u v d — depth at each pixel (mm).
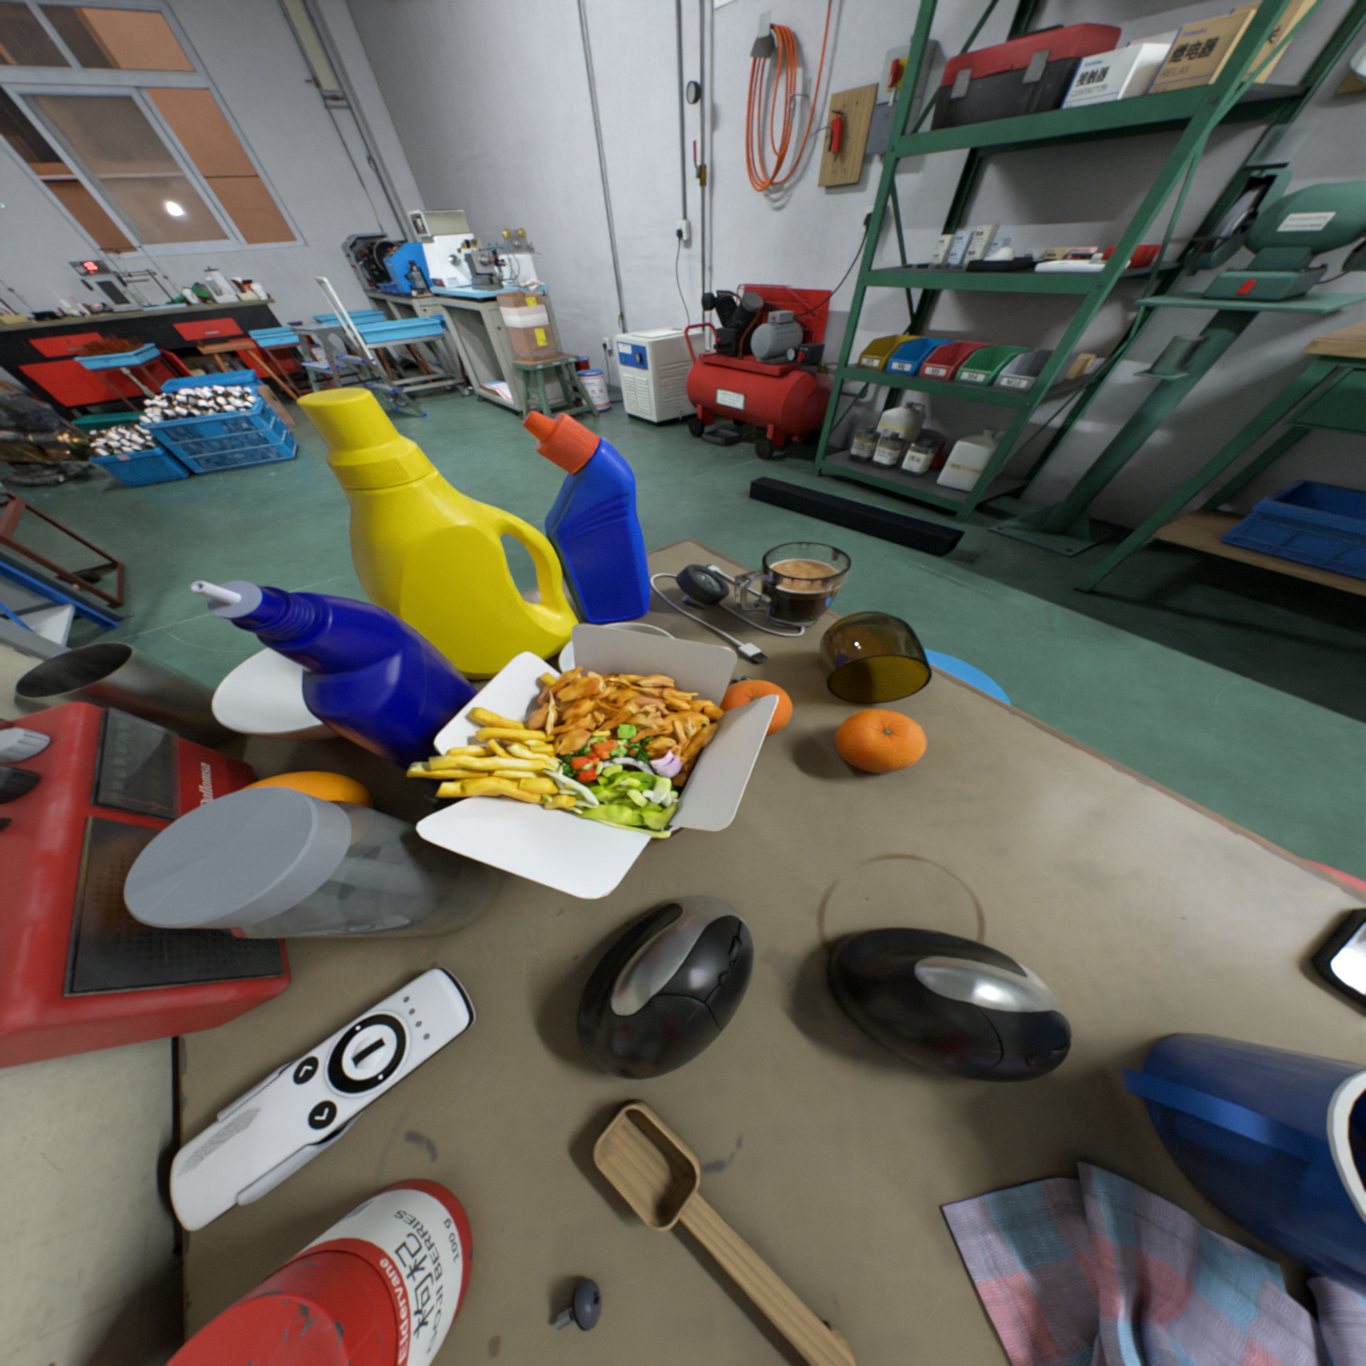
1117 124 1067
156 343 3726
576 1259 188
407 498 275
